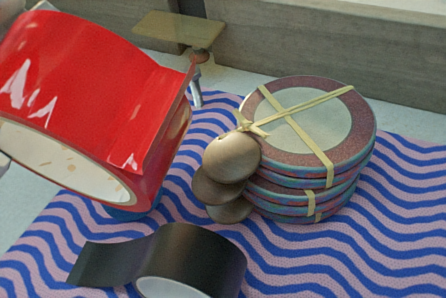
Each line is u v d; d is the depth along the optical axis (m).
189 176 0.384
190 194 0.371
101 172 0.246
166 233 0.275
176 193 0.373
